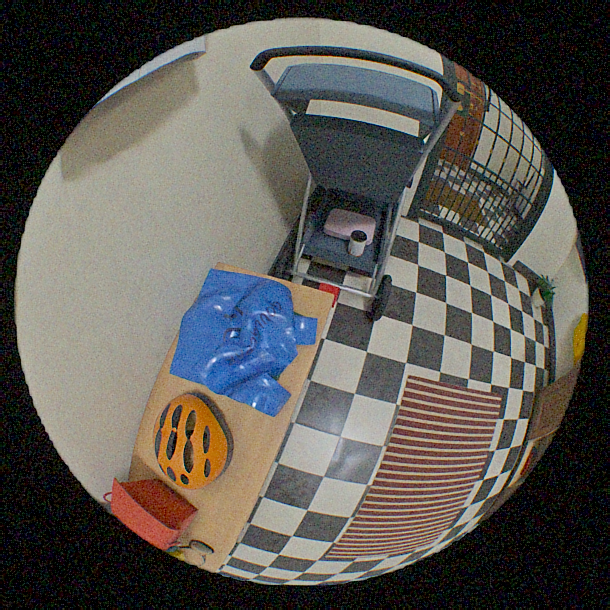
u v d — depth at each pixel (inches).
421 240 51.38
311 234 42.41
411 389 34.99
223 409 17.02
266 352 18.94
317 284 45.58
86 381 9.75
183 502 11.43
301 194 46.29
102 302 11.16
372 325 41.22
